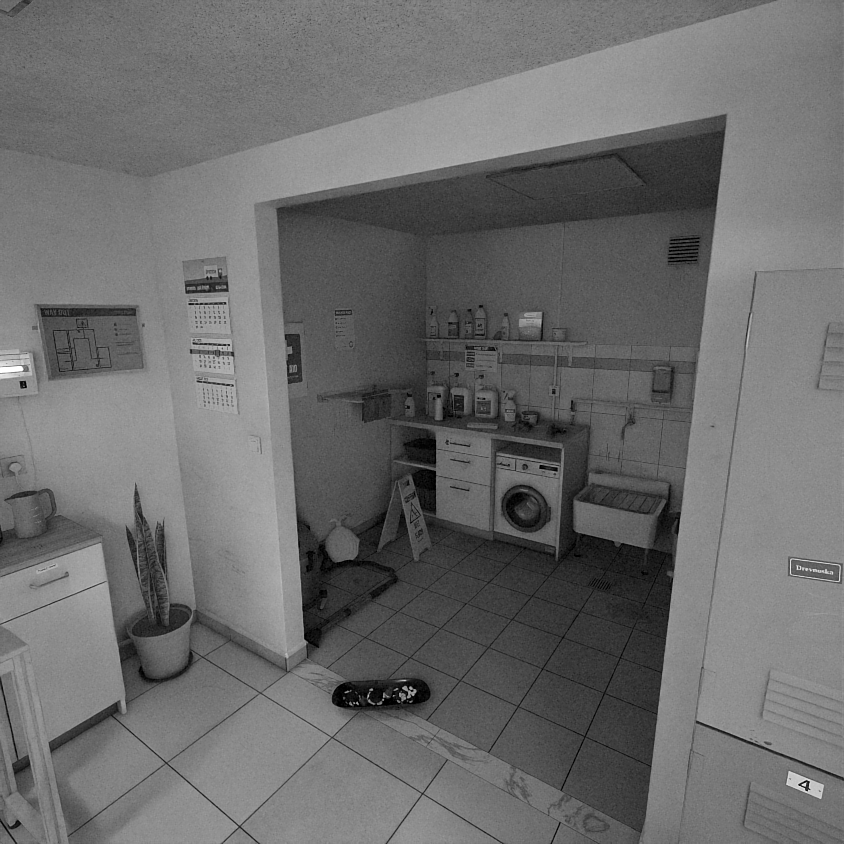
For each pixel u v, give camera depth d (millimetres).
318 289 3436
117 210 2351
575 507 3594
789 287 781
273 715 2260
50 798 1530
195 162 2185
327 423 3664
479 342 4026
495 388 4167
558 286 3828
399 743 2109
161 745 2107
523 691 2393
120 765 2015
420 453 4225
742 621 906
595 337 3746
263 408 2266
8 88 1457
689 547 1369
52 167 2126
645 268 3474
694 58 1164
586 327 3769
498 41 1221
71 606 2020
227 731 2175
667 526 3703
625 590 3250
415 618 2971
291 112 1646
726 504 885
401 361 4312
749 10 1095
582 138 1327
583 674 2502
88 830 1762
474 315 4264
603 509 3478
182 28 1156
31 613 1908
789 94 1084
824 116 1060
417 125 1585
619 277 3577
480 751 2068
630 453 3752
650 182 2579
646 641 2748
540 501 3624
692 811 1024
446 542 3942
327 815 1809
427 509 4260
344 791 1899
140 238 2450
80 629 2059
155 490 2664
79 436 2334
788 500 833
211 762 2026
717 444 1285
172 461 2722
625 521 3411
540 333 3851
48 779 1518
